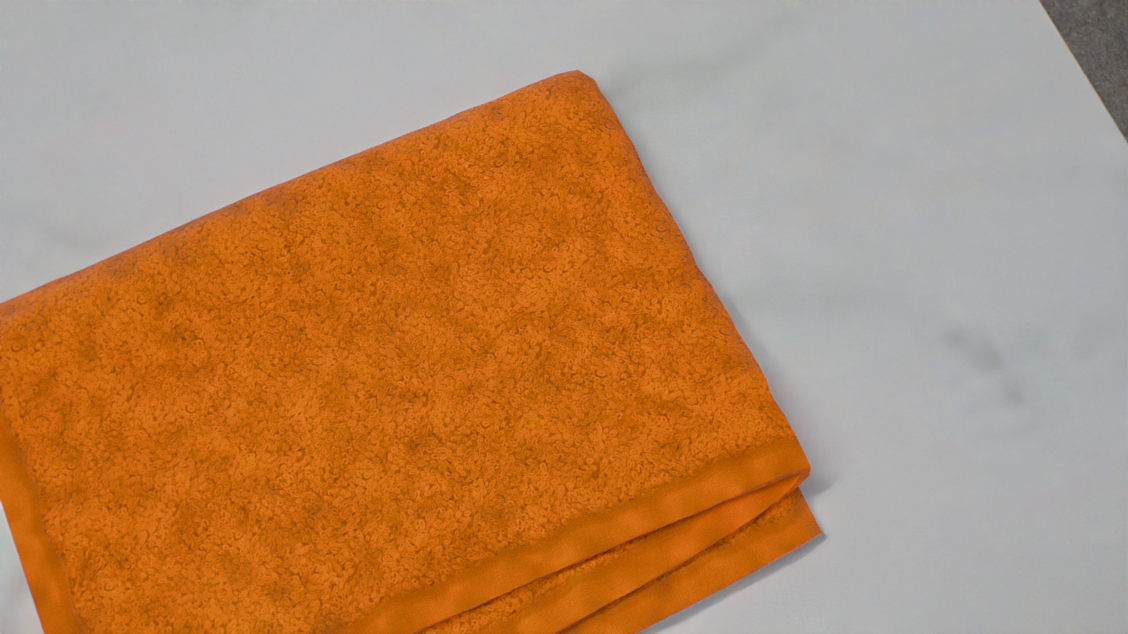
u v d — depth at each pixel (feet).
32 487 1.350
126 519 1.339
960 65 1.527
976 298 1.446
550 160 1.443
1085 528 1.372
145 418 1.369
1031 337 1.432
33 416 1.369
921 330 1.436
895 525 1.376
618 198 1.430
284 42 1.552
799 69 1.530
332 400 1.371
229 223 1.407
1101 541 1.368
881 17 1.547
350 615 1.307
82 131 1.523
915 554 1.367
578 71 1.491
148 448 1.360
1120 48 4.585
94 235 1.486
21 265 1.477
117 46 1.554
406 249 1.417
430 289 1.404
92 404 1.373
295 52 1.547
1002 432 1.402
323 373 1.379
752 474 1.334
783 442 1.339
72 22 1.564
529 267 1.409
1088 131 1.501
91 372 1.378
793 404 1.415
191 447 1.359
